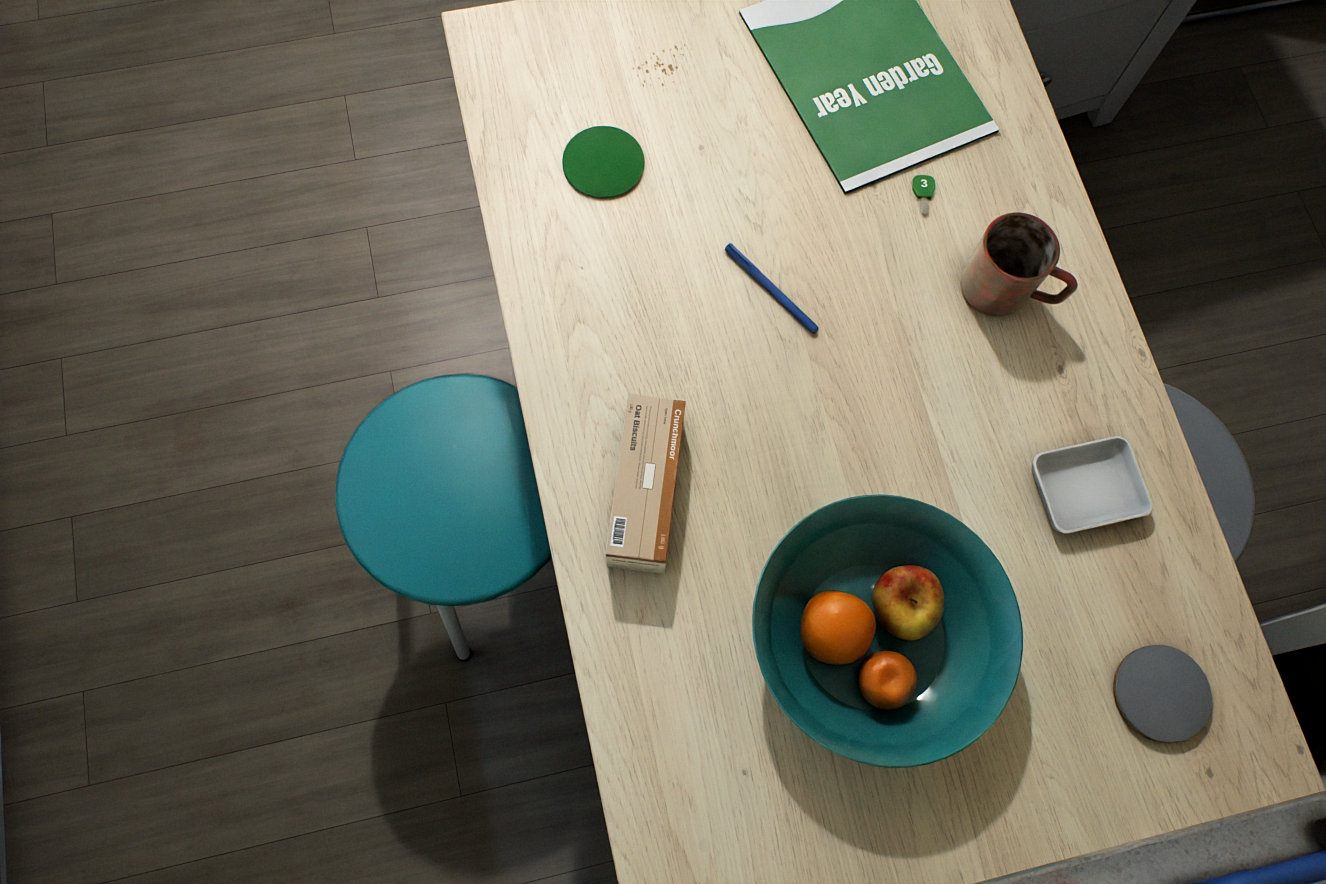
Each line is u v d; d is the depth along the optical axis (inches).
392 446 57.50
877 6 53.44
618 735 42.25
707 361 47.37
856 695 42.83
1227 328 81.34
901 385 47.35
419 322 79.08
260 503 74.39
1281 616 67.78
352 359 77.97
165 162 82.48
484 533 56.19
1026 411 47.18
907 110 51.58
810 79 51.94
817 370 47.43
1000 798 42.03
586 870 67.76
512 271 48.40
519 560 55.84
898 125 51.30
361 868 67.32
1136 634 44.26
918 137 51.13
